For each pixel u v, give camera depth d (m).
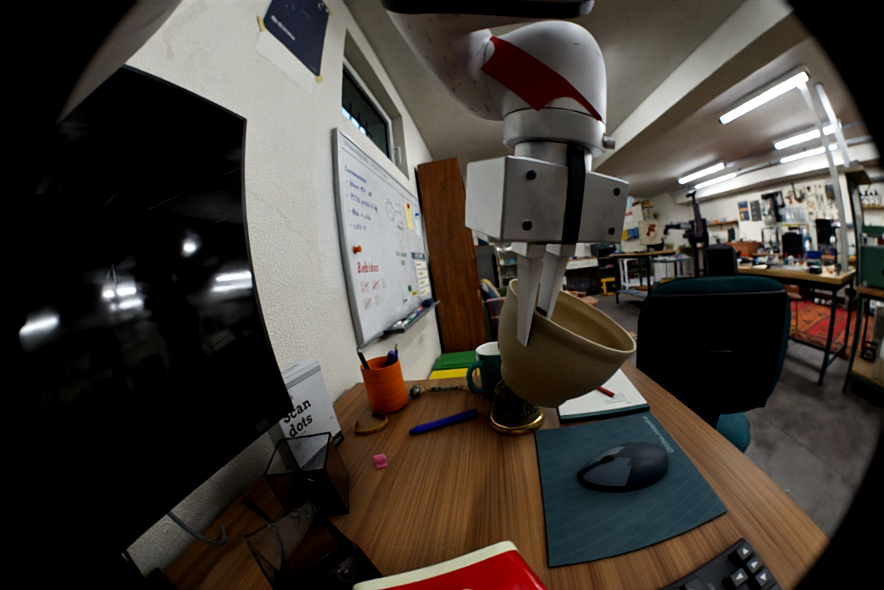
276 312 0.423
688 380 0.454
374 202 0.931
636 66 1.056
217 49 0.176
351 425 0.426
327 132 0.621
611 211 0.169
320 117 0.575
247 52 0.250
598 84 0.118
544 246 0.184
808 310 1.329
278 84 0.377
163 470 0.064
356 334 0.723
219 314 0.151
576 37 0.099
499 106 0.159
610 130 2.131
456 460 0.315
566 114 0.126
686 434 0.238
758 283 0.315
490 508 0.224
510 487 0.251
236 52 0.223
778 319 0.278
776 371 0.292
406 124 1.615
